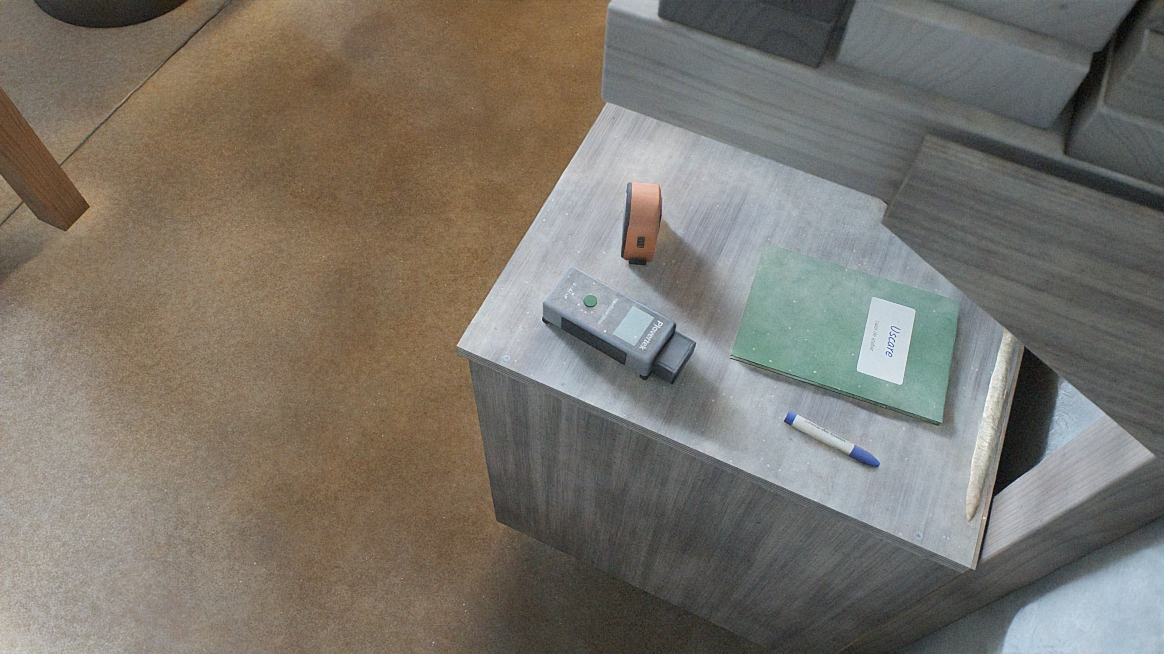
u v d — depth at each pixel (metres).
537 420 0.917
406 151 1.793
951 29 0.401
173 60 1.909
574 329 0.837
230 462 1.433
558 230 0.930
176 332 1.557
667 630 1.316
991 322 0.886
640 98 0.504
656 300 0.887
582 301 0.839
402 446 1.457
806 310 0.878
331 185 1.741
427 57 1.938
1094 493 0.602
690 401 0.829
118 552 1.352
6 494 1.394
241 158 1.771
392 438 1.464
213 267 1.631
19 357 1.521
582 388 0.833
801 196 0.964
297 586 1.333
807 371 0.842
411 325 1.579
